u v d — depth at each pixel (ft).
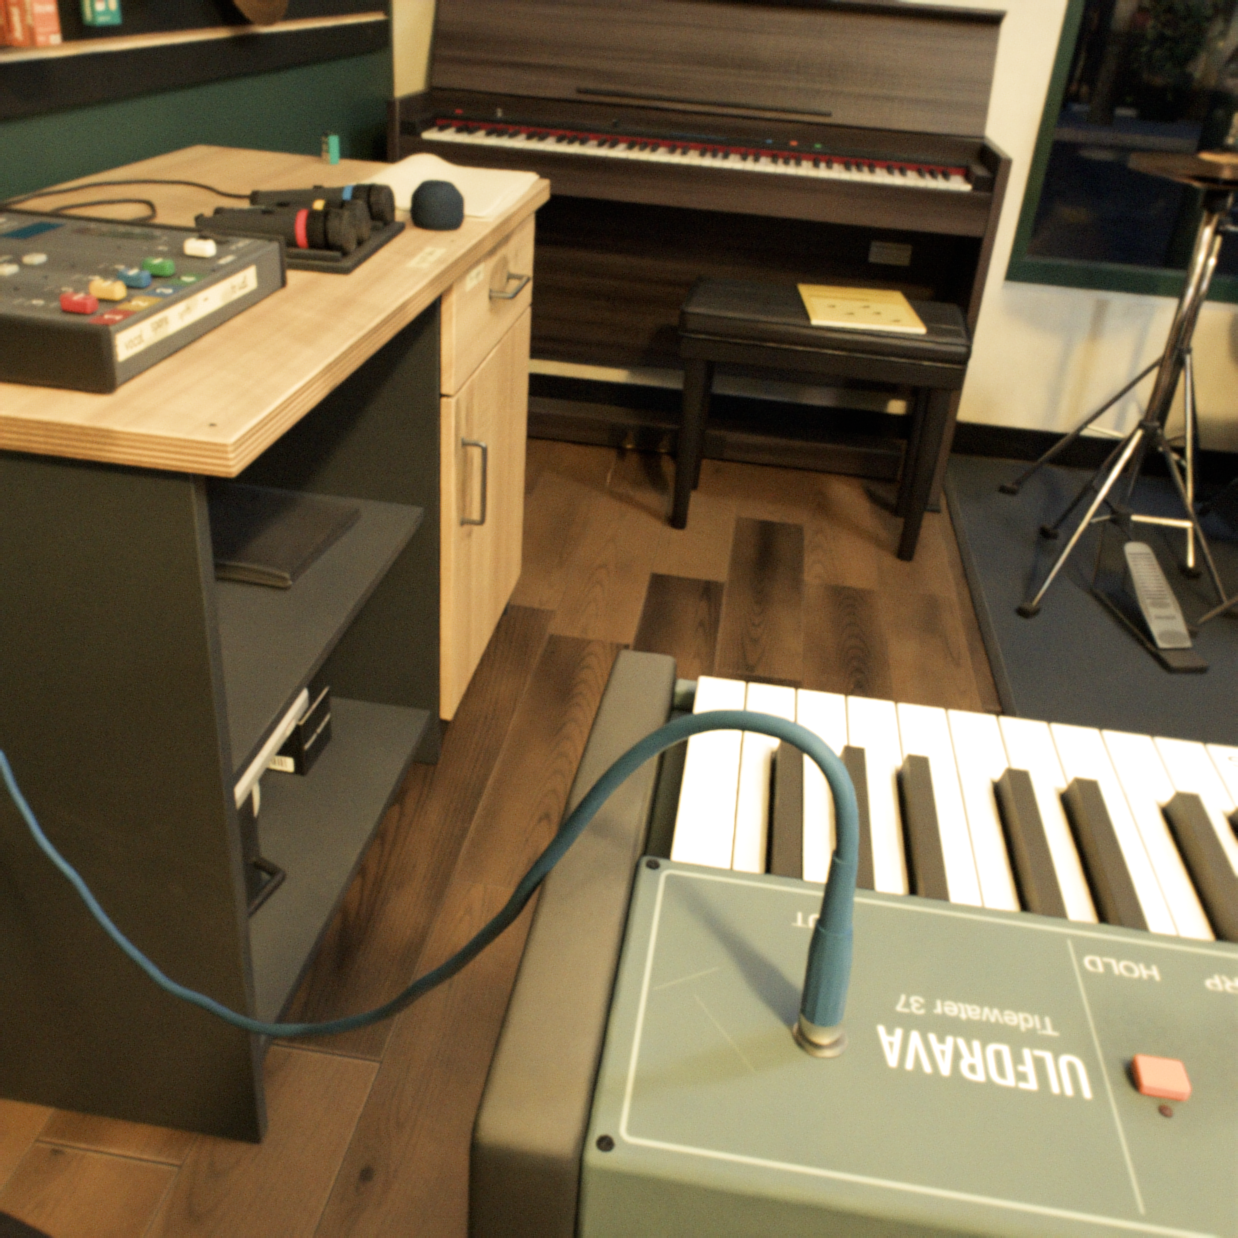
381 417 5.326
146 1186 4.020
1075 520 9.629
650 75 9.296
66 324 2.986
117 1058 4.076
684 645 7.455
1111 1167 1.079
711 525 9.075
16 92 5.068
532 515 9.000
